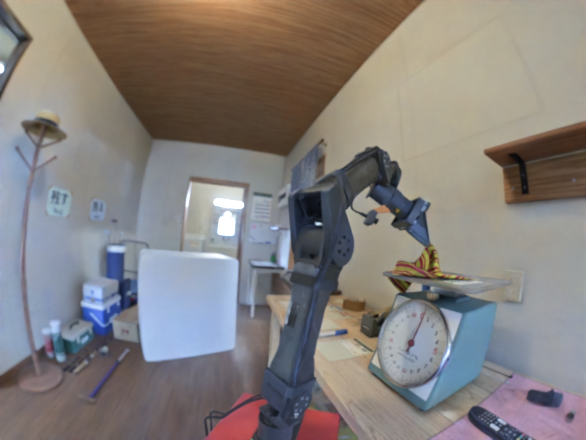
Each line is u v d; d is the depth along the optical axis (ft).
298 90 5.946
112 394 2.671
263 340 6.923
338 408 1.212
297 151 9.640
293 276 1.106
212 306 5.556
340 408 1.190
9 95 1.295
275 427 0.885
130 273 8.685
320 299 1.042
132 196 8.367
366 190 4.201
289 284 4.743
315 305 0.960
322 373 1.567
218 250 16.225
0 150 1.489
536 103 1.161
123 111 5.990
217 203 17.344
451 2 1.799
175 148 9.912
